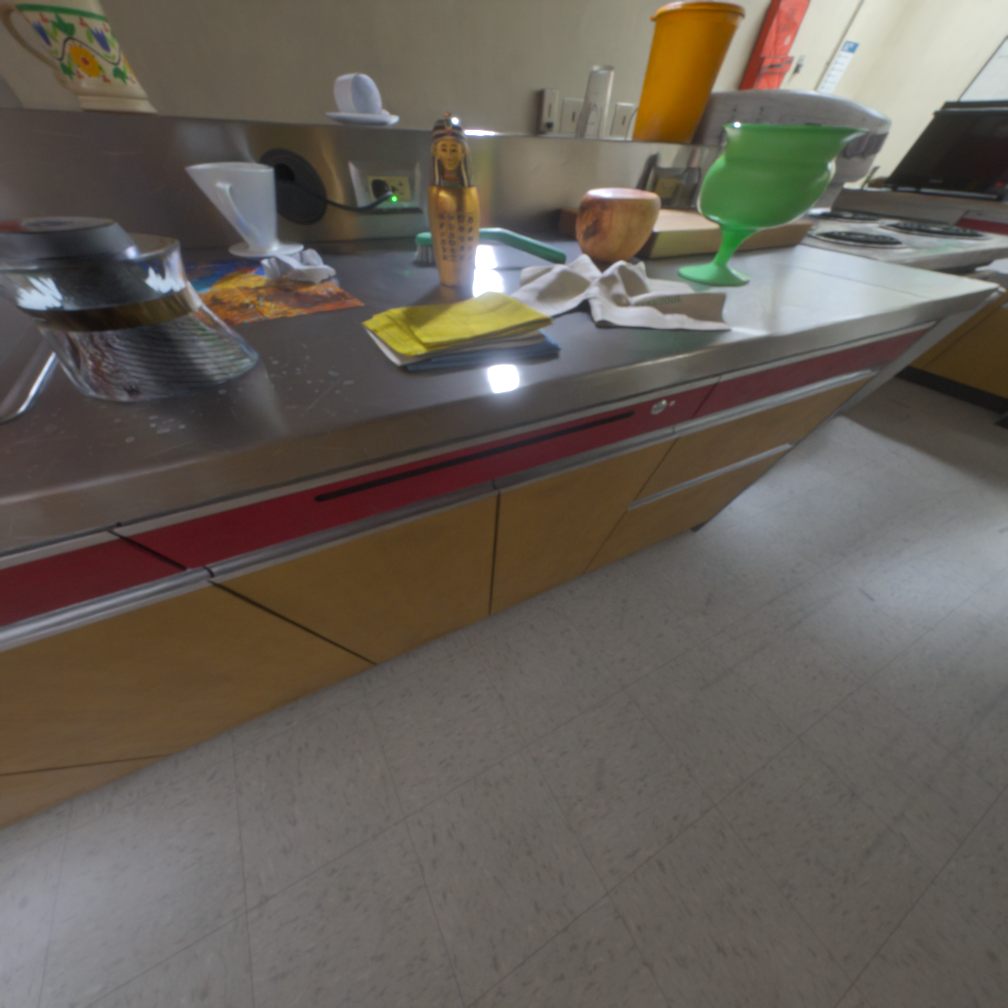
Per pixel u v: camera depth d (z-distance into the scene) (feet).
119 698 1.390
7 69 4.965
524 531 1.818
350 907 2.086
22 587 0.787
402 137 1.728
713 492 2.944
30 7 1.247
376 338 1.037
